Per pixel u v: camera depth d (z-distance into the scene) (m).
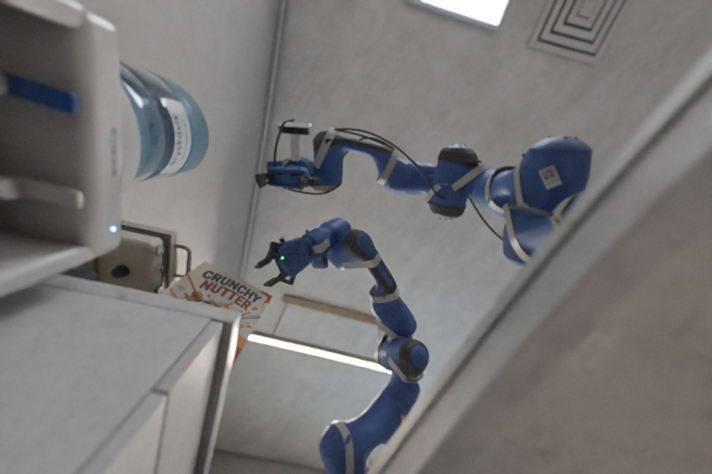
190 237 1.419
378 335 2.635
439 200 0.870
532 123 2.060
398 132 2.082
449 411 0.275
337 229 0.985
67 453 0.269
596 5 1.844
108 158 0.406
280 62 1.956
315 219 2.293
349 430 0.795
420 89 1.995
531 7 1.860
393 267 2.419
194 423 0.460
